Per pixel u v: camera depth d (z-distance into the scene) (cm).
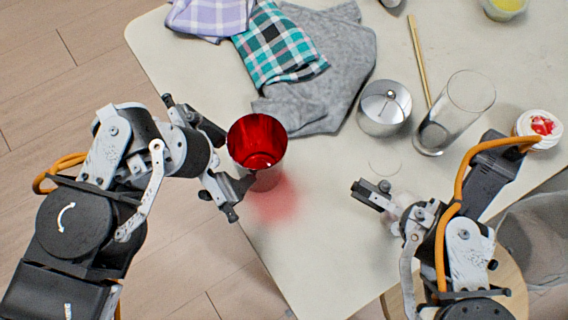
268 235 66.5
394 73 76.3
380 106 73.9
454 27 79.6
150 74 75.5
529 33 79.4
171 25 75.3
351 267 65.1
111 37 162.6
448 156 71.2
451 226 36.2
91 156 37.8
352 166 70.4
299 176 69.7
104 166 37.4
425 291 41.2
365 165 70.5
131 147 38.6
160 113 152.6
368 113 73.4
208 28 76.6
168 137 45.0
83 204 36.3
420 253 37.9
